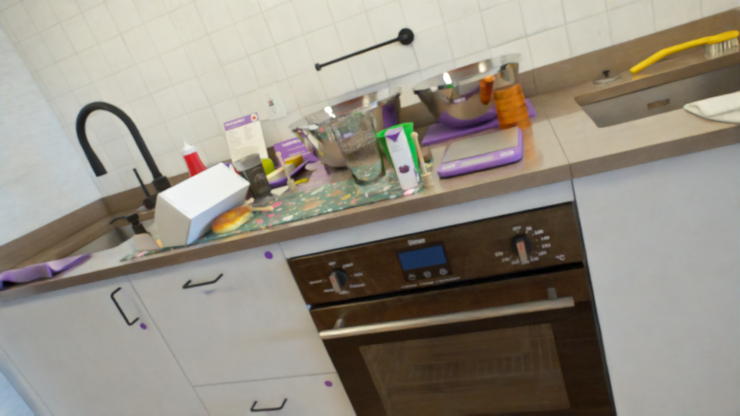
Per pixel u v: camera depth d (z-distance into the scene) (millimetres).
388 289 980
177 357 1237
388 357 1290
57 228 1691
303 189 1213
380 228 932
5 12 1656
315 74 1495
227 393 1252
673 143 722
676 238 807
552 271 881
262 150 1588
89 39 1625
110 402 1392
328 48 1451
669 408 956
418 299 971
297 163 1450
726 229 782
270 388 1205
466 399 1167
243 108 1602
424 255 924
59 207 1735
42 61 1706
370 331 967
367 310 1013
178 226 1031
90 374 1356
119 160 1814
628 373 943
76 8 1587
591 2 1242
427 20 1353
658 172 769
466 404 1152
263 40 1487
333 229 929
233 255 1047
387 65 1432
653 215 800
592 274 871
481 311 891
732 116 715
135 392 1344
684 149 722
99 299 1211
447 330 987
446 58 1385
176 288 1131
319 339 1094
